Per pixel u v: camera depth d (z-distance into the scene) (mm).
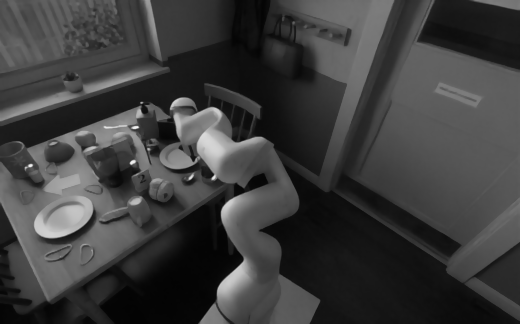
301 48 1634
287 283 1042
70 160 1233
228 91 1542
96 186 1133
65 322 1424
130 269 1642
